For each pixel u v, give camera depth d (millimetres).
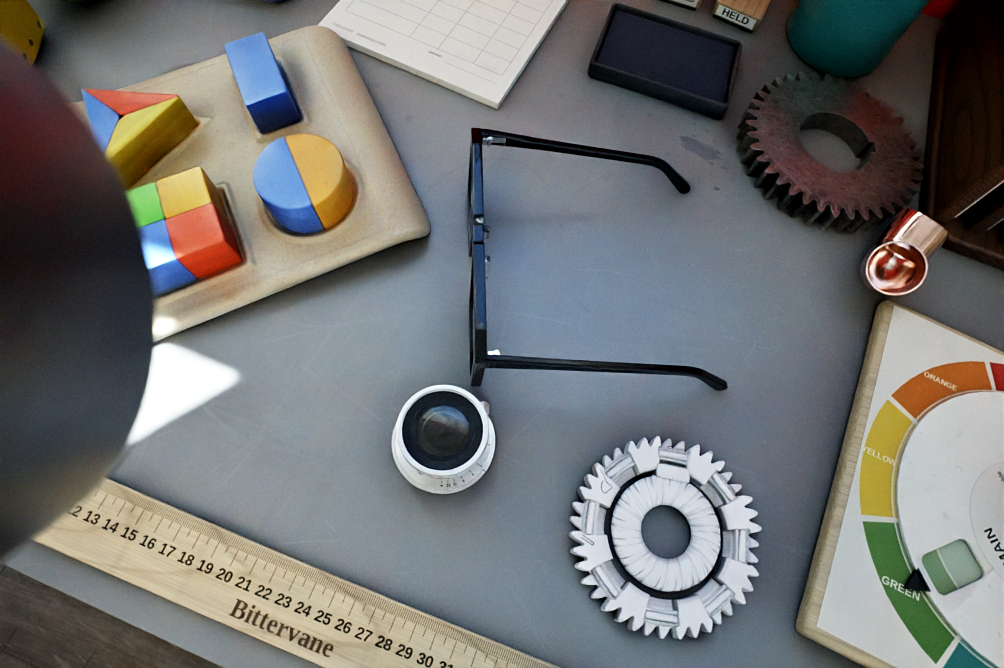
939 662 272
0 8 343
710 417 325
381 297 335
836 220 378
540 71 413
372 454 301
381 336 326
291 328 323
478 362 272
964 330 361
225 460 293
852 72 429
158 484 286
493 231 358
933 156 401
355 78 377
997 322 366
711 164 394
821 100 404
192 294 315
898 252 375
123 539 271
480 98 393
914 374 330
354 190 339
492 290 343
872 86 437
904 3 377
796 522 306
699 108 406
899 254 374
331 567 279
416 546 286
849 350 348
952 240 374
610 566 288
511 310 339
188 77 367
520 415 316
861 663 273
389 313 332
